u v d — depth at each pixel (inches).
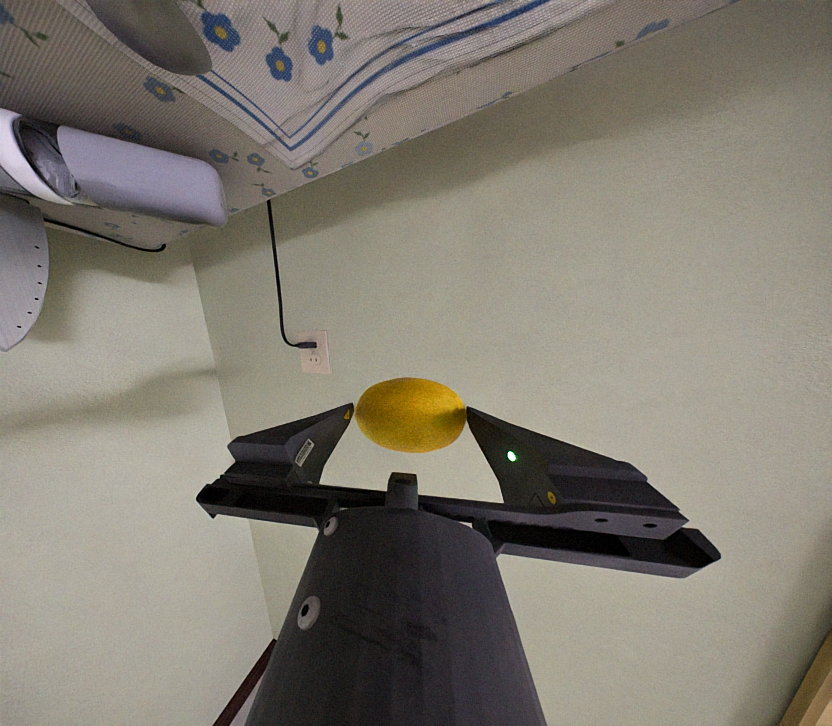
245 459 4.13
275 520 3.60
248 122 7.27
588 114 9.39
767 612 10.51
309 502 3.77
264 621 31.88
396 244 13.74
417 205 12.79
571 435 12.17
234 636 27.87
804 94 7.37
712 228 8.73
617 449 11.48
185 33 4.86
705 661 11.93
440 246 12.77
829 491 8.97
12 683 14.33
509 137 10.56
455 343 13.59
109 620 18.08
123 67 5.78
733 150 8.16
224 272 20.52
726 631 11.29
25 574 14.57
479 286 12.41
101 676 17.83
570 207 10.23
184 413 22.04
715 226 8.69
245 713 27.89
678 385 10.07
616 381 10.91
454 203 12.04
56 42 5.27
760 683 11.19
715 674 11.88
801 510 9.38
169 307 20.60
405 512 2.56
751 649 11.04
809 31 7.11
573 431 12.10
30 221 9.46
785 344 8.62
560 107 9.68
